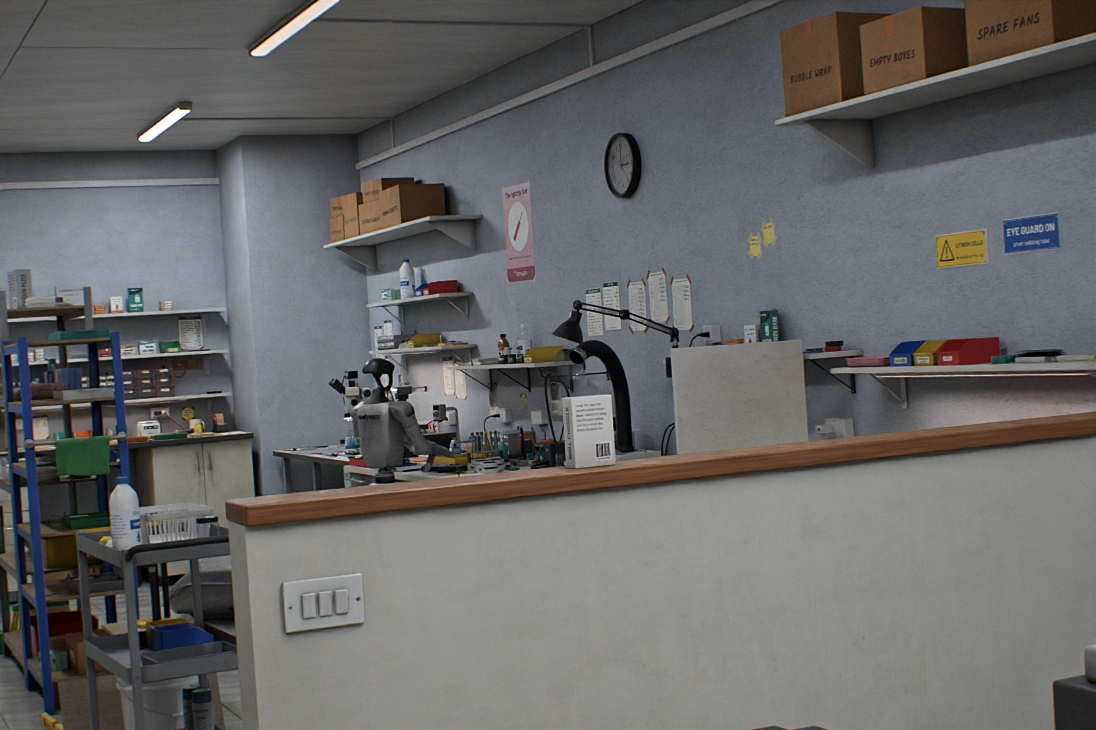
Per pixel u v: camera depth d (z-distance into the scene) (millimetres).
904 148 5252
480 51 7705
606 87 7142
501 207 8293
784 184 5907
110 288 10322
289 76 8037
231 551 2343
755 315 6148
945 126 5056
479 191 8545
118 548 4759
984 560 2793
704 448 5280
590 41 7227
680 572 2544
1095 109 4461
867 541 2692
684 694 2544
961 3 4944
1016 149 4766
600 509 2488
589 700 2476
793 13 5779
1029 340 4770
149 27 6643
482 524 2407
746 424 5347
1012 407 4858
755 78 6036
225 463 9990
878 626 2699
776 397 5397
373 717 2332
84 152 10264
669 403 6809
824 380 5757
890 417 5417
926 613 2740
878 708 2697
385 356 10103
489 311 8528
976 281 4971
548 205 7774
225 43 7092
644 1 6774
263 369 10056
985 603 2793
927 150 5145
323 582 2295
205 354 10564
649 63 6771
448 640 2382
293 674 2284
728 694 2577
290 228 10139
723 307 6358
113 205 10336
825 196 5676
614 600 2495
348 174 10300
